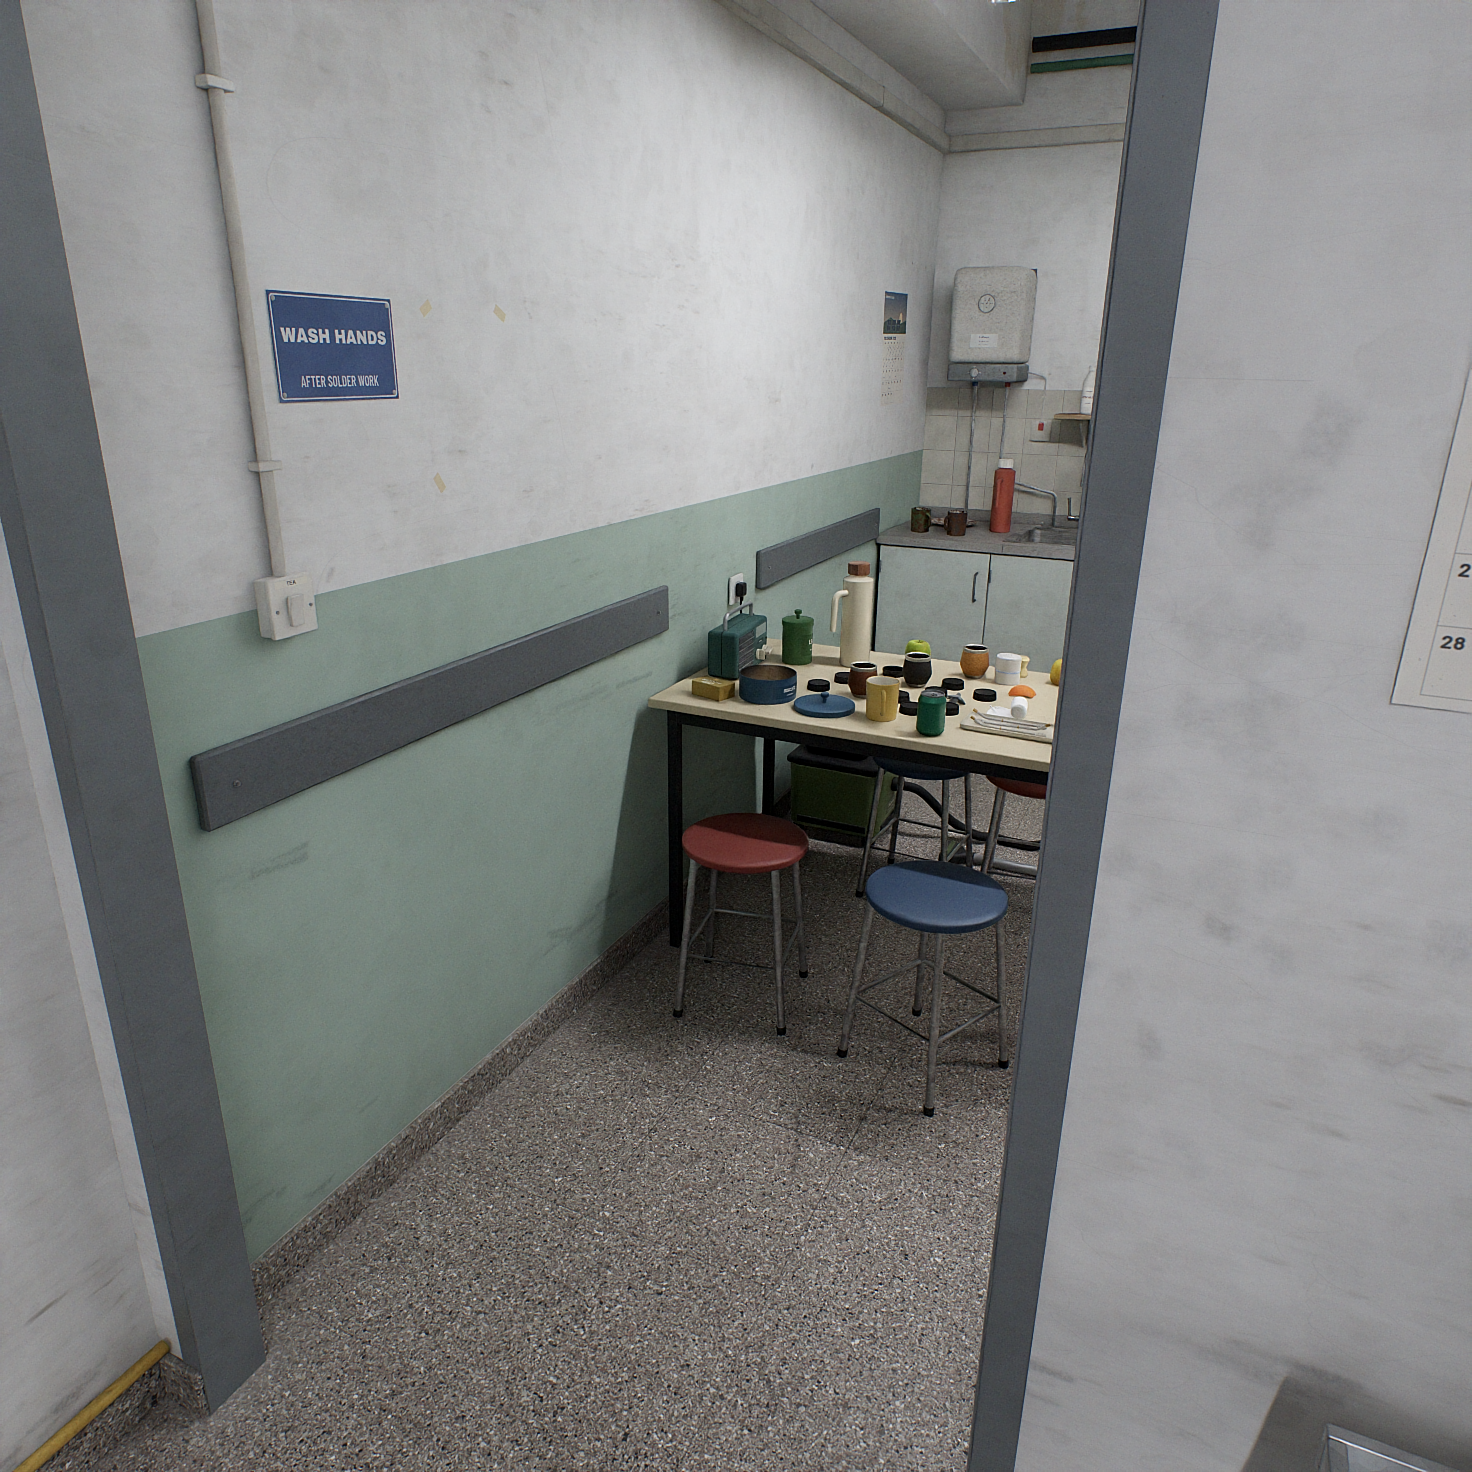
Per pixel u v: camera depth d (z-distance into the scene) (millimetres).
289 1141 1859
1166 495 686
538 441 2203
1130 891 774
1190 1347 867
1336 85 587
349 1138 2000
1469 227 581
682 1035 2599
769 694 2689
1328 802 699
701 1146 2233
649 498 2653
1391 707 666
